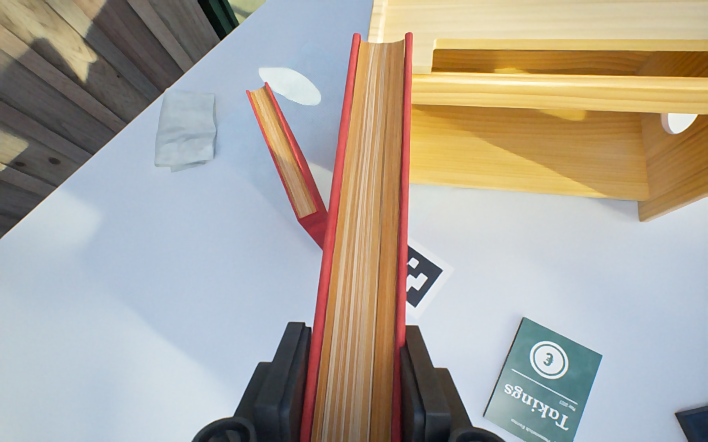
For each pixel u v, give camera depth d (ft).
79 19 2.756
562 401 1.491
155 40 3.327
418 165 1.841
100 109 3.327
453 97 1.016
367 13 2.321
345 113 0.467
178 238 2.013
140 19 3.115
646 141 1.689
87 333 1.915
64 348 1.908
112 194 2.171
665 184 1.538
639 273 1.617
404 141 0.433
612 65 1.813
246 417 0.256
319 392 0.305
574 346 1.546
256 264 1.897
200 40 3.659
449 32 0.932
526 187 1.725
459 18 0.941
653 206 1.598
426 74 0.977
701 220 1.648
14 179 3.175
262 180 2.048
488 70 1.956
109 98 3.367
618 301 1.594
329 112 2.125
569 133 1.778
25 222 2.201
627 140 1.725
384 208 0.398
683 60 1.505
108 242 2.071
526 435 1.472
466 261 1.744
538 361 1.548
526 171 1.749
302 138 2.096
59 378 1.860
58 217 2.177
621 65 1.804
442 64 1.976
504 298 1.667
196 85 2.343
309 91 2.194
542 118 1.823
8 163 3.096
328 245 0.370
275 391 0.245
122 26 3.048
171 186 2.127
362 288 0.352
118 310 1.930
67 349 1.903
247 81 2.291
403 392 0.283
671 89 0.870
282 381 0.256
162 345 1.835
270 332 1.775
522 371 1.544
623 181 1.668
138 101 3.599
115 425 1.745
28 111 2.949
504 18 0.920
